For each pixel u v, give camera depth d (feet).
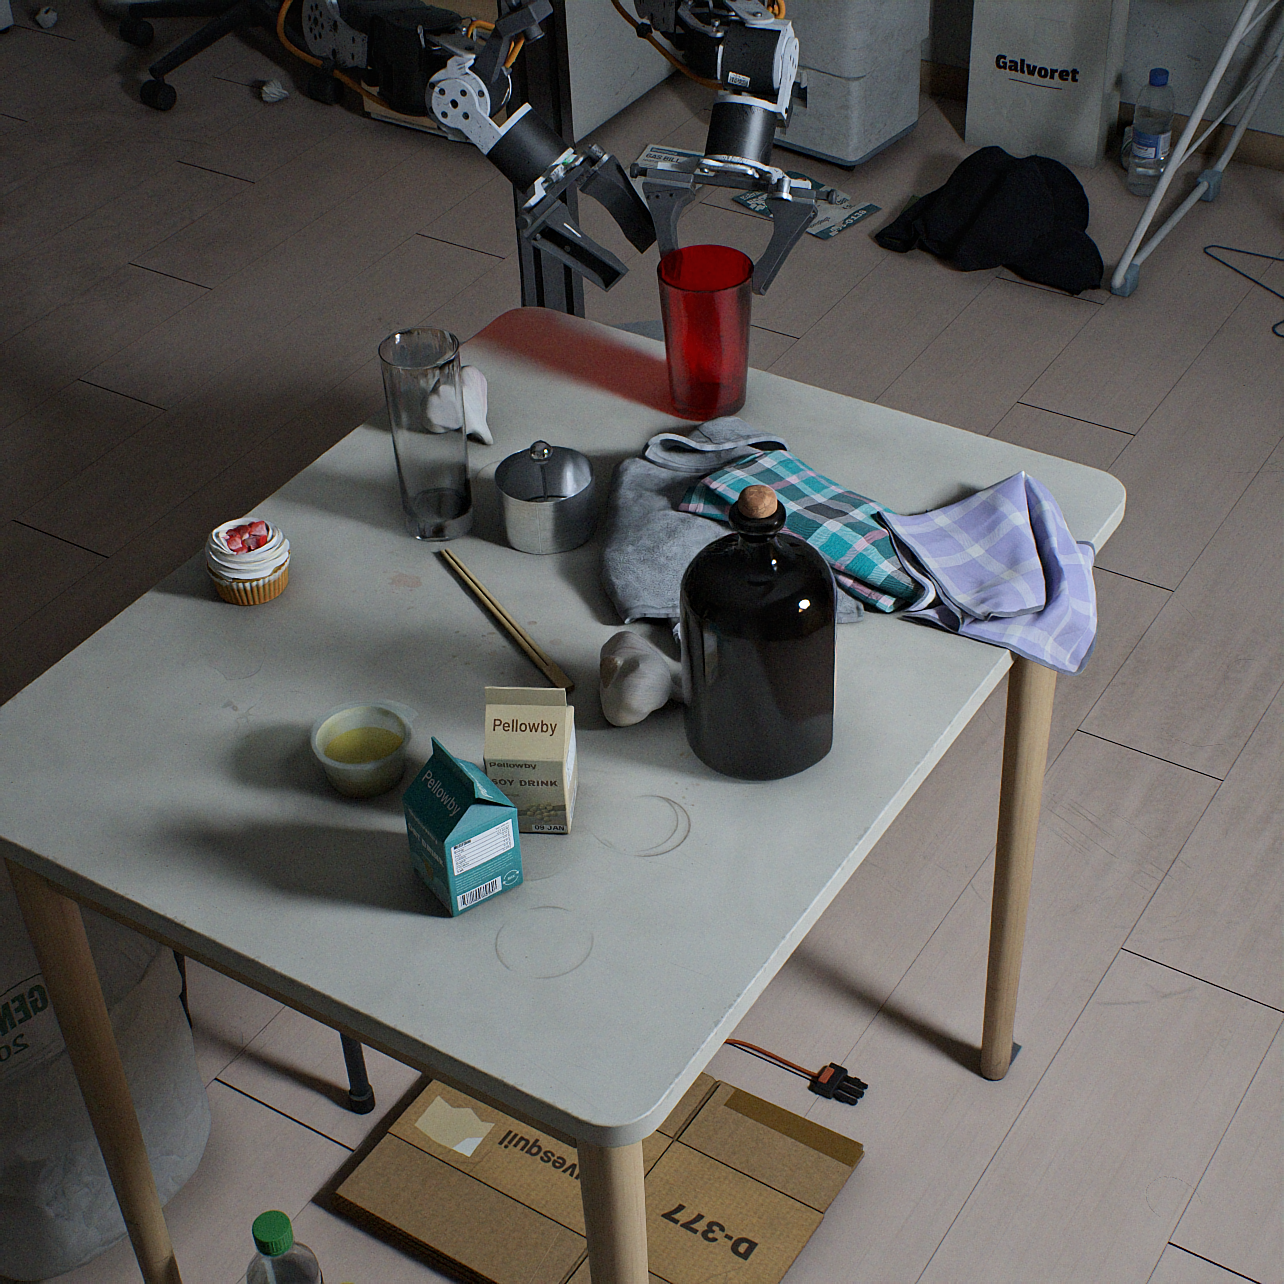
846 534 5.451
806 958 7.688
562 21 6.668
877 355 10.816
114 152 12.950
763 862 4.739
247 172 12.672
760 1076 7.281
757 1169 6.867
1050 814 8.208
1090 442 10.141
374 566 5.643
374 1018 4.436
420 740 5.100
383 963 4.551
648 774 4.976
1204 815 8.170
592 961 4.532
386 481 5.945
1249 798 8.232
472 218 12.116
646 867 4.741
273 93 13.328
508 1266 6.621
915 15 12.064
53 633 9.327
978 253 11.262
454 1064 4.357
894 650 5.288
